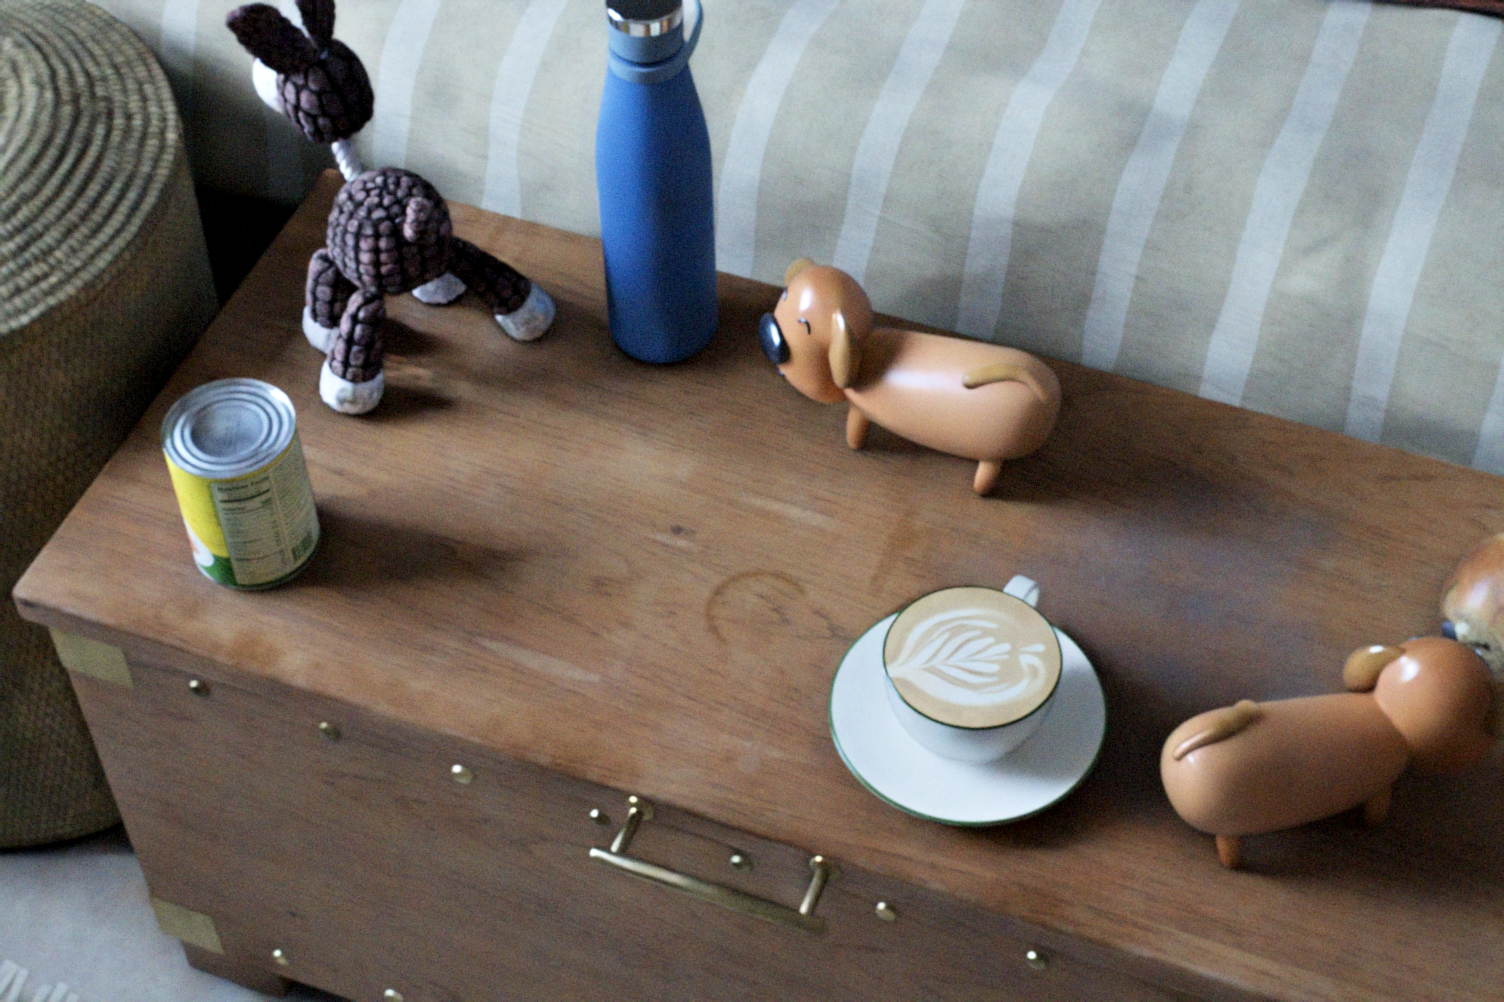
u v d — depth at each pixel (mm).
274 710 1496
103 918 1862
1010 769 1381
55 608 1480
